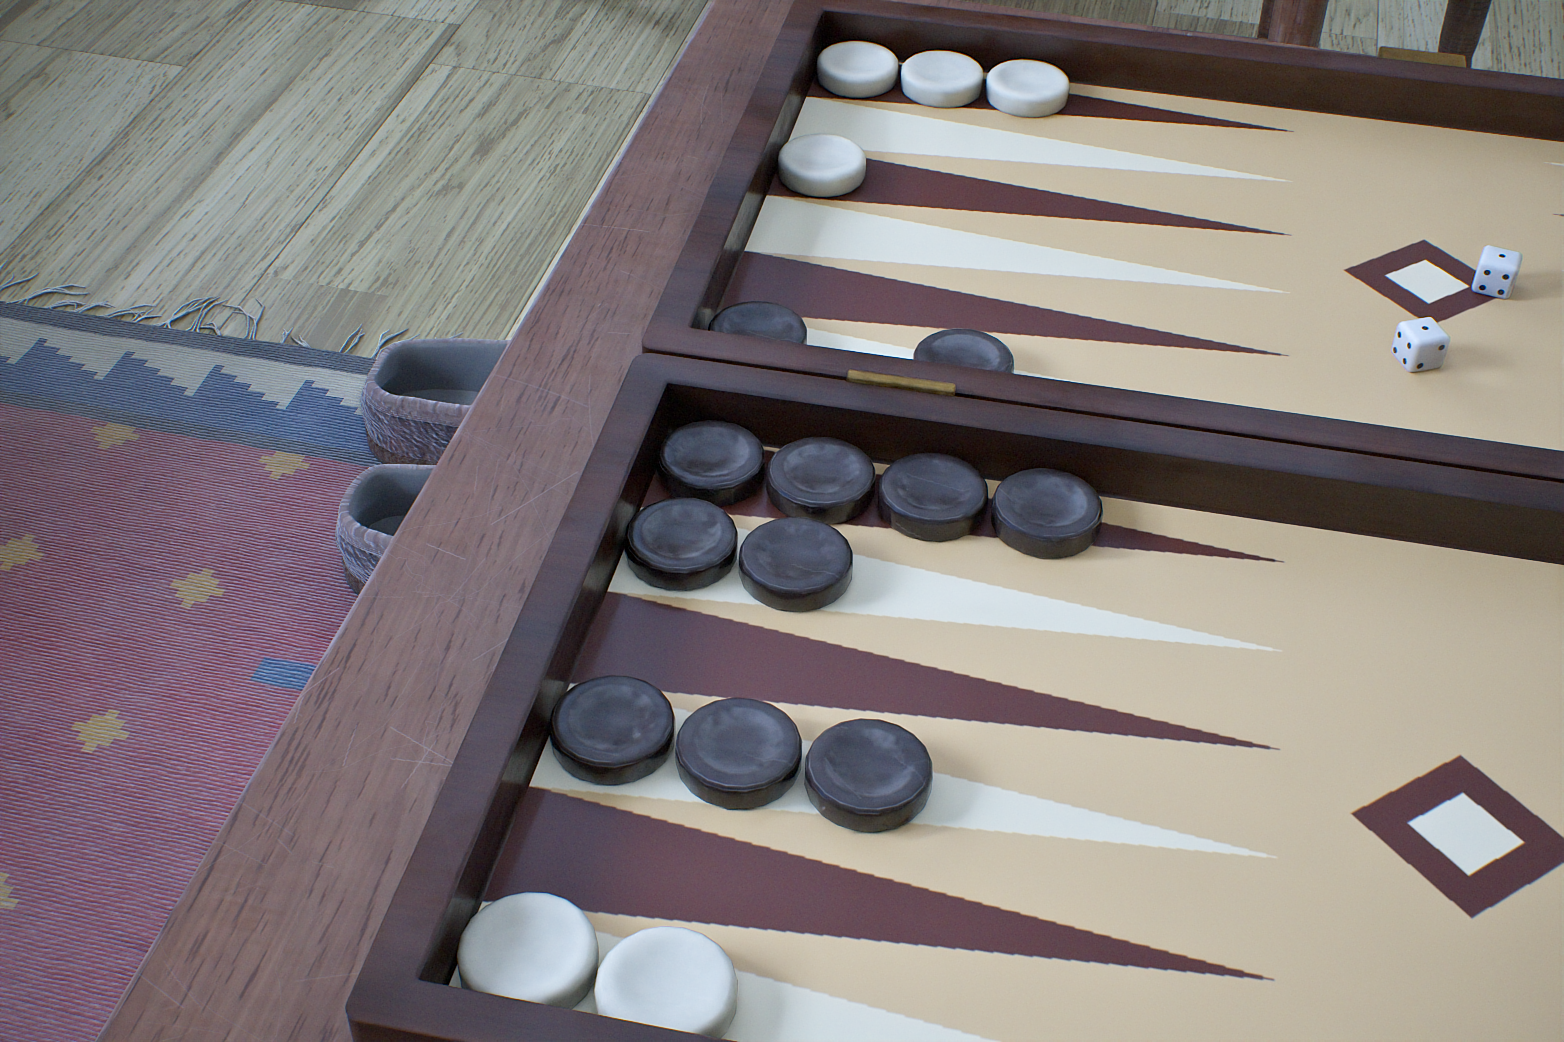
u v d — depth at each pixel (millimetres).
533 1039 377
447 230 1437
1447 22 1551
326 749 466
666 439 530
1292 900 427
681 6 1710
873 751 448
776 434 539
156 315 1347
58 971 938
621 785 448
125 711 1066
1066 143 667
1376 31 1701
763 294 596
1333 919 424
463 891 411
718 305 590
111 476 1213
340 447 1241
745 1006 404
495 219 1449
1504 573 508
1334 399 562
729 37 737
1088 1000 407
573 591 471
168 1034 406
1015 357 575
